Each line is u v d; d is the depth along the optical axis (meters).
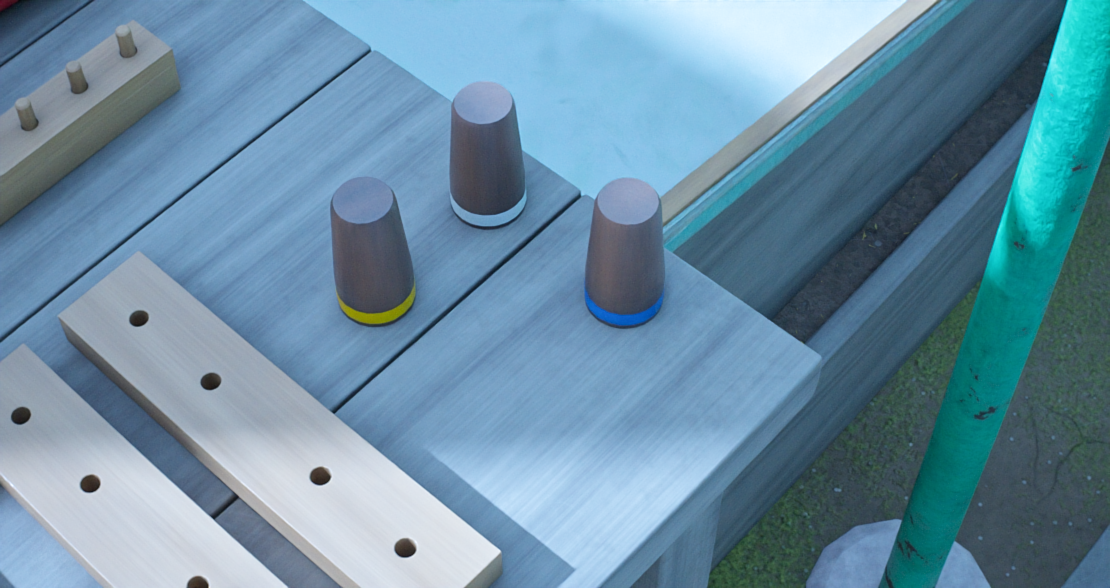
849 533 1.561
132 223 0.819
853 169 1.444
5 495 0.731
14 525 0.722
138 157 0.844
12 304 0.792
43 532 0.720
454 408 0.756
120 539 0.696
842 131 1.369
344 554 0.692
